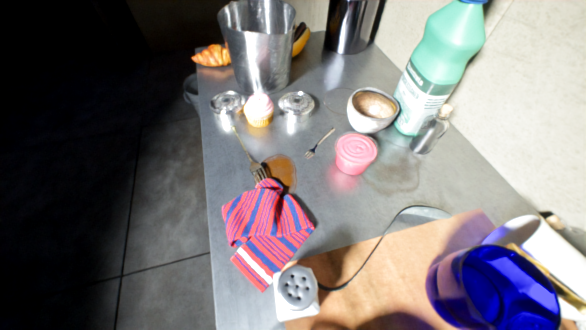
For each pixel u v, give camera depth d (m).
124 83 1.977
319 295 0.308
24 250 1.176
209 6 2.070
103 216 1.279
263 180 0.395
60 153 1.540
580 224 0.337
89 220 1.267
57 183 1.405
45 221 1.265
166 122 1.708
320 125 0.492
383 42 0.669
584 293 0.250
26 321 1.002
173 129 1.659
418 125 0.445
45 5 1.863
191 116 1.735
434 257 0.335
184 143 1.582
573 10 0.299
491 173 0.419
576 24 0.299
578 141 0.320
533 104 0.360
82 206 1.315
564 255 0.261
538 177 0.374
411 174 0.419
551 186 0.360
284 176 0.418
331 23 0.612
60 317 1.010
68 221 1.264
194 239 1.202
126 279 1.095
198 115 1.741
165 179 1.415
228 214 0.359
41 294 1.062
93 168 1.467
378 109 0.478
